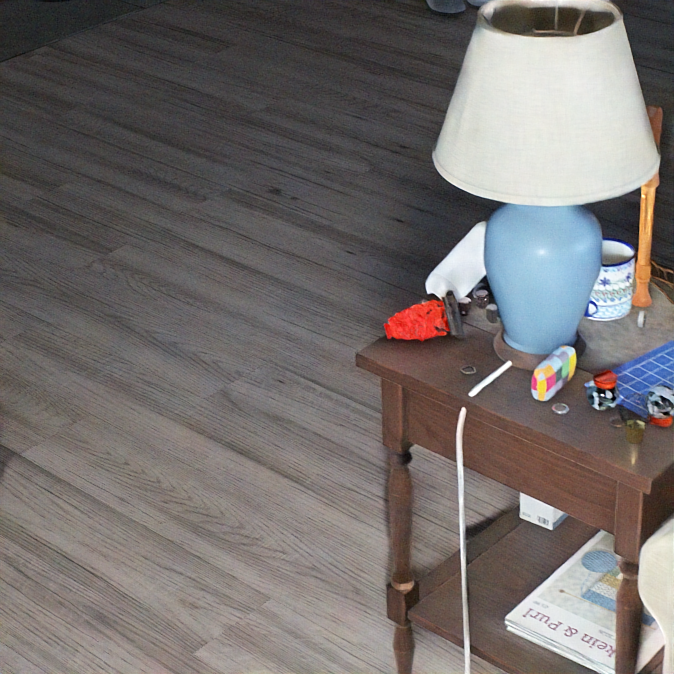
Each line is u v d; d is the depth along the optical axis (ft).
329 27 17.880
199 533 10.303
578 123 7.029
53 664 9.318
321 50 17.304
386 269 13.157
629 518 7.379
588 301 7.810
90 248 13.648
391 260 13.283
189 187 14.578
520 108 7.038
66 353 12.223
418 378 7.848
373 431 11.202
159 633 9.511
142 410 11.526
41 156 15.257
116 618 9.638
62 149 15.375
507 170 7.118
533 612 8.652
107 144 15.436
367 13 18.212
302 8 18.425
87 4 18.742
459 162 7.278
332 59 17.074
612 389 7.476
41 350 12.272
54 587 9.901
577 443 7.341
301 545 10.163
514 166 7.101
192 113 15.993
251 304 12.752
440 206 14.082
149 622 9.597
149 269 13.298
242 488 10.694
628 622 7.672
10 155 15.301
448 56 17.031
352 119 15.732
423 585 8.956
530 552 9.165
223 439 11.183
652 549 6.822
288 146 15.252
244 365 11.989
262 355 12.099
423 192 14.325
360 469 10.828
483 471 7.965
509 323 7.829
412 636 8.954
